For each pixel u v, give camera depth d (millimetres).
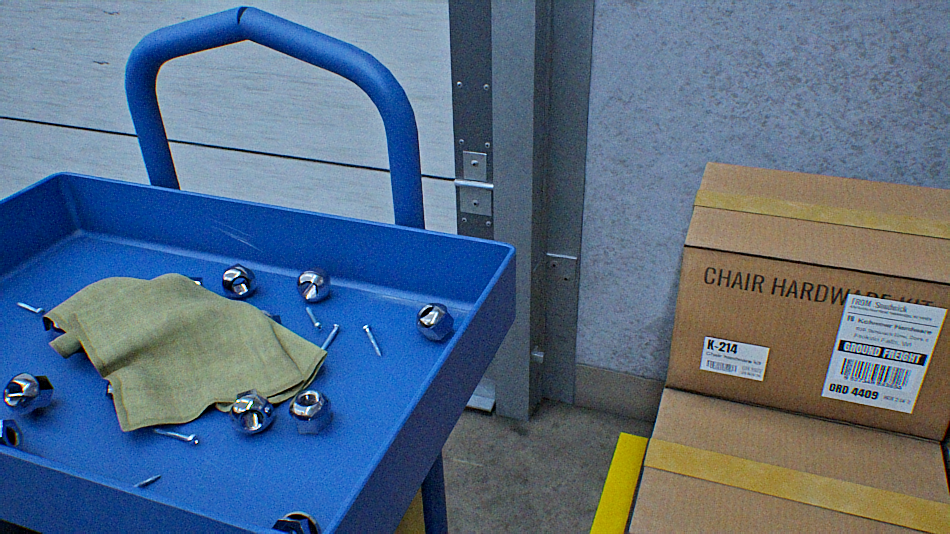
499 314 509
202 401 475
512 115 1182
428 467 425
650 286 1338
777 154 1153
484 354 491
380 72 513
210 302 507
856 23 1033
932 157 1081
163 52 560
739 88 1126
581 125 1234
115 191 635
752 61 1101
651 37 1133
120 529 366
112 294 511
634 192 1262
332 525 327
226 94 1374
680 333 994
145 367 488
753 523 846
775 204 1006
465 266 549
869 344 912
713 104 1150
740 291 936
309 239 587
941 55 1017
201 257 632
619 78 1179
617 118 1211
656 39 1132
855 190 1039
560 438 1445
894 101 1063
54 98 1524
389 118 521
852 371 936
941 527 835
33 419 471
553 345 1470
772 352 962
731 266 924
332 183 1389
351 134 1324
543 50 1164
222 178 1475
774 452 936
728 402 1013
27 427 465
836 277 886
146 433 458
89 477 354
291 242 595
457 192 1306
